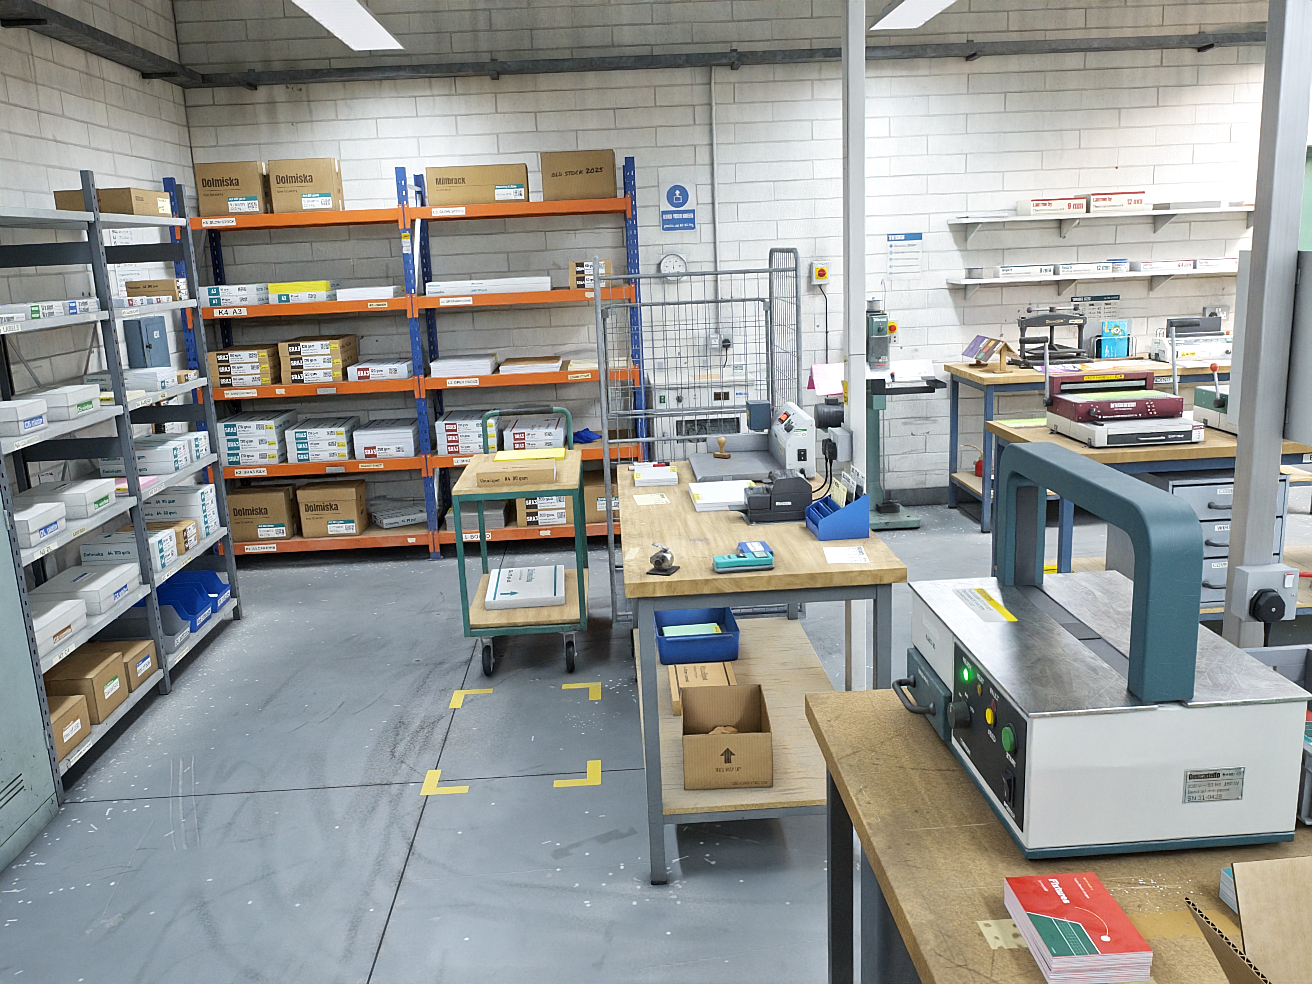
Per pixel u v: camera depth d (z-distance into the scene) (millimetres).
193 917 2857
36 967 2677
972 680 1518
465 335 6485
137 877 3056
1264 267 1718
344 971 2613
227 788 3555
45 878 3071
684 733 3267
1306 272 1698
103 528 4896
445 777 3564
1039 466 1596
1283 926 791
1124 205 6224
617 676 4339
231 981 2594
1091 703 1321
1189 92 6352
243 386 5907
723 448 3992
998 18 6217
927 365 6148
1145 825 1346
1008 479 1728
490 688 4277
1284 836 1358
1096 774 1328
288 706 4191
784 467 3738
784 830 3151
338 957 2667
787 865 2974
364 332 6456
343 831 3256
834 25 6189
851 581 2713
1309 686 1723
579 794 3414
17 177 4320
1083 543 5859
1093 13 6233
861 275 3275
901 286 6530
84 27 4588
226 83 5988
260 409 6529
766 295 6508
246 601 5519
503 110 6214
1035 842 1345
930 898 1306
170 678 4530
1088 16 6236
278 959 2669
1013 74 6288
